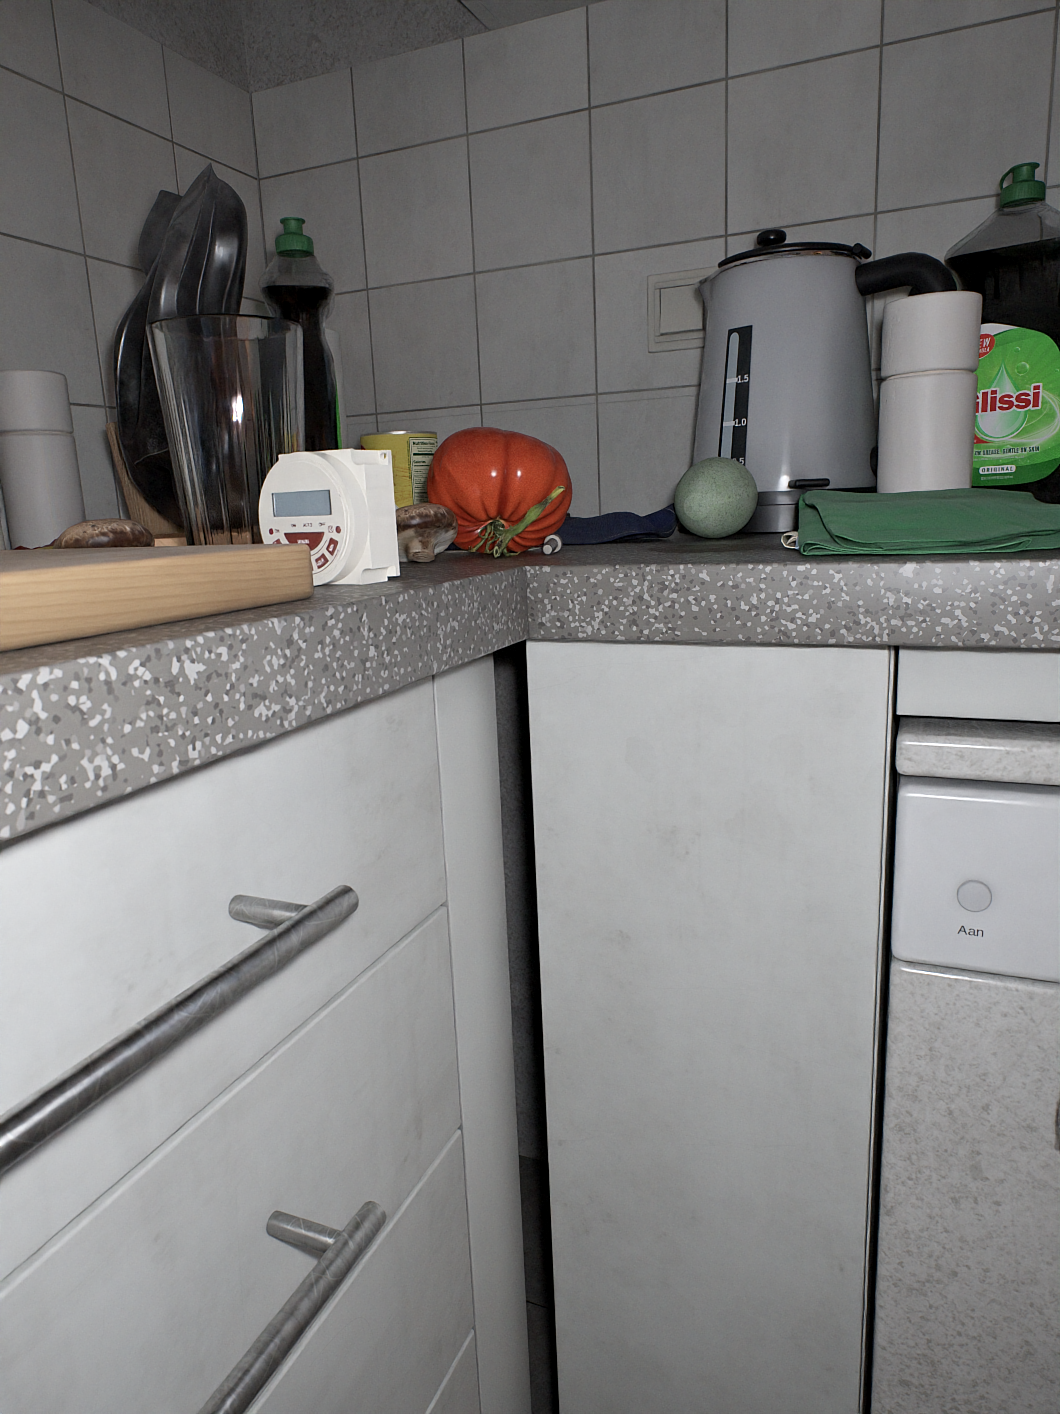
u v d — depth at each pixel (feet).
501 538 1.928
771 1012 1.819
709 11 3.166
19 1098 0.921
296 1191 1.350
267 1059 1.283
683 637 1.594
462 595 1.456
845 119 3.078
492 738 1.892
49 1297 0.965
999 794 1.516
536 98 3.448
